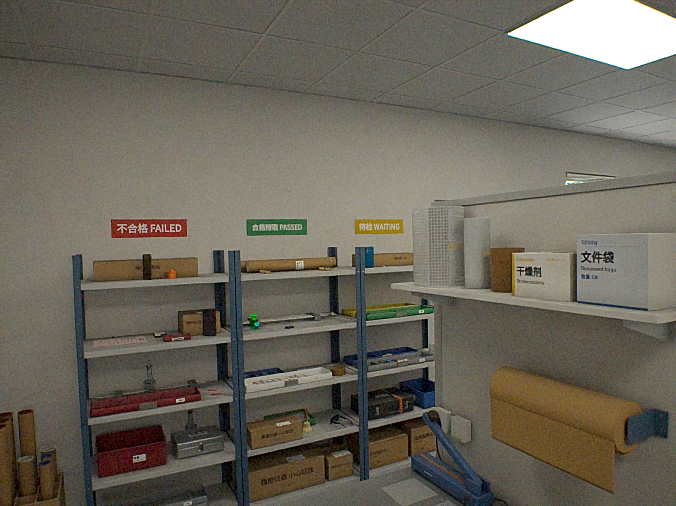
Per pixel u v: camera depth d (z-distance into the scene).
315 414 3.610
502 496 1.723
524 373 1.489
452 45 2.754
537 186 4.807
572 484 1.454
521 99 3.856
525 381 1.446
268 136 3.463
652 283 1.048
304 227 3.604
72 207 2.878
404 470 1.976
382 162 3.926
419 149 4.101
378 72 3.186
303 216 3.603
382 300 3.946
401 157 4.014
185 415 3.214
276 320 3.314
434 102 3.913
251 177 3.409
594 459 1.221
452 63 3.041
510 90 3.616
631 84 3.476
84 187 2.907
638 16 2.346
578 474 1.267
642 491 1.254
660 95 3.749
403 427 3.741
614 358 1.324
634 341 1.270
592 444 1.223
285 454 3.318
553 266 1.278
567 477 1.471
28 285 2.773
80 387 2.522
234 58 2.876
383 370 3.441
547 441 1.356
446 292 1.613
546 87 3.548
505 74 3.258
